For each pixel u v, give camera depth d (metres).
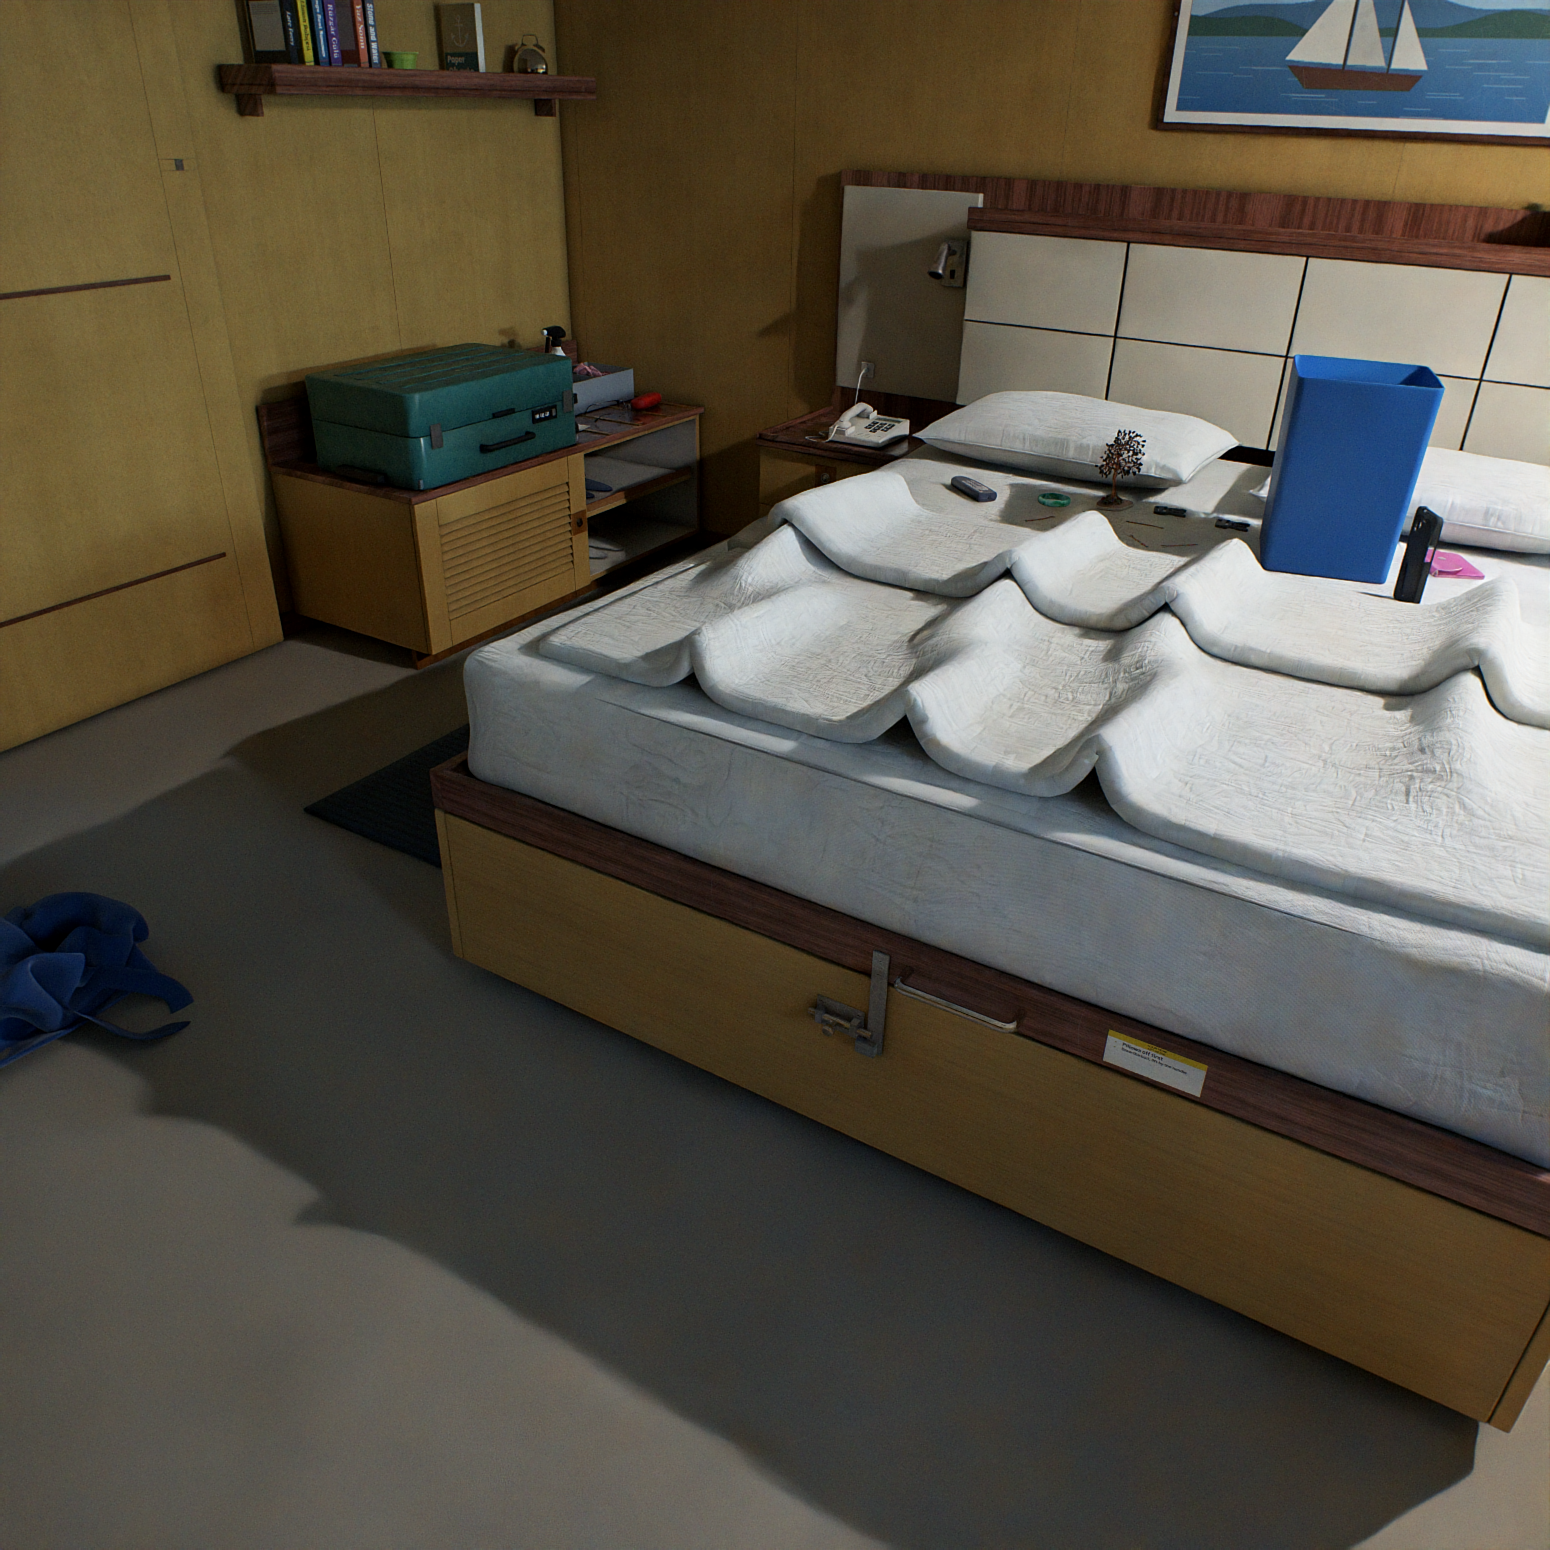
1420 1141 1.323
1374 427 2.166
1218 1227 1.519
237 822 2.646
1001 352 3.305
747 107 3.572
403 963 2.231
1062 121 3.142
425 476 3.117
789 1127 1.896
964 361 3.373
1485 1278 1.349
